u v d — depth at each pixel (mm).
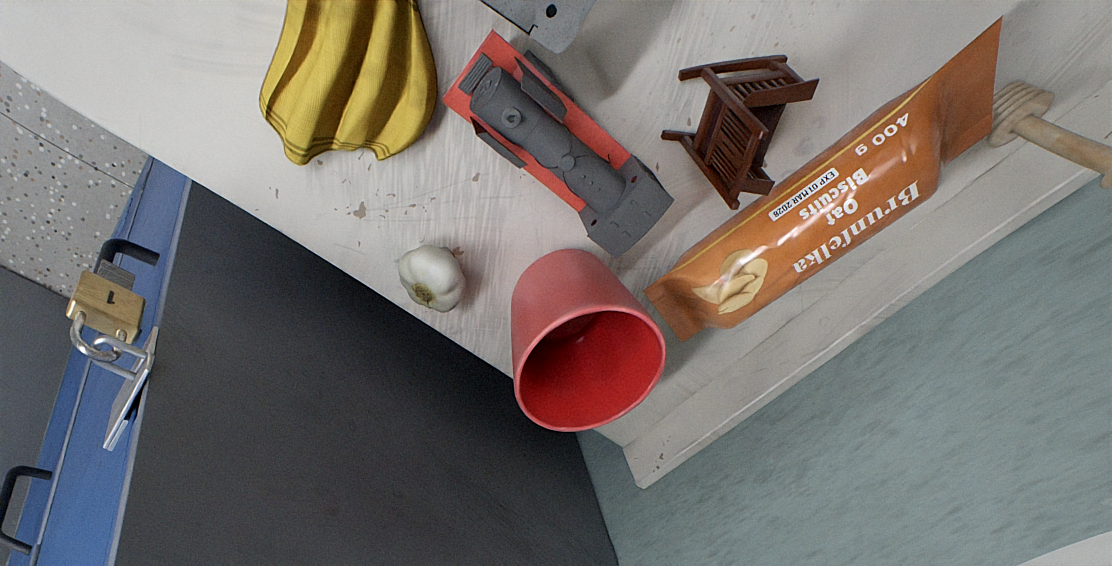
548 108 356
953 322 473
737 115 360
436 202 453
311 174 428
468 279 503
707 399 611
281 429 433
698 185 460
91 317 386
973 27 409
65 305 1395
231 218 524
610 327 521
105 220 1292
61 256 1339
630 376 501
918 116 393
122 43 356
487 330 542
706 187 462
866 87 418
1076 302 426
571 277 453
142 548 323
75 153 1182
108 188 1242
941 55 415
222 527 360
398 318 619
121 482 360
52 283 1384
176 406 384
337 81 373
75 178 1218
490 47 354
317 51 357
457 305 520
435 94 393
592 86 401
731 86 377
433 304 481
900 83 420
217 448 388
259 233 539
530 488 616
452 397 608
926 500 457
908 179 403
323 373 496
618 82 400
